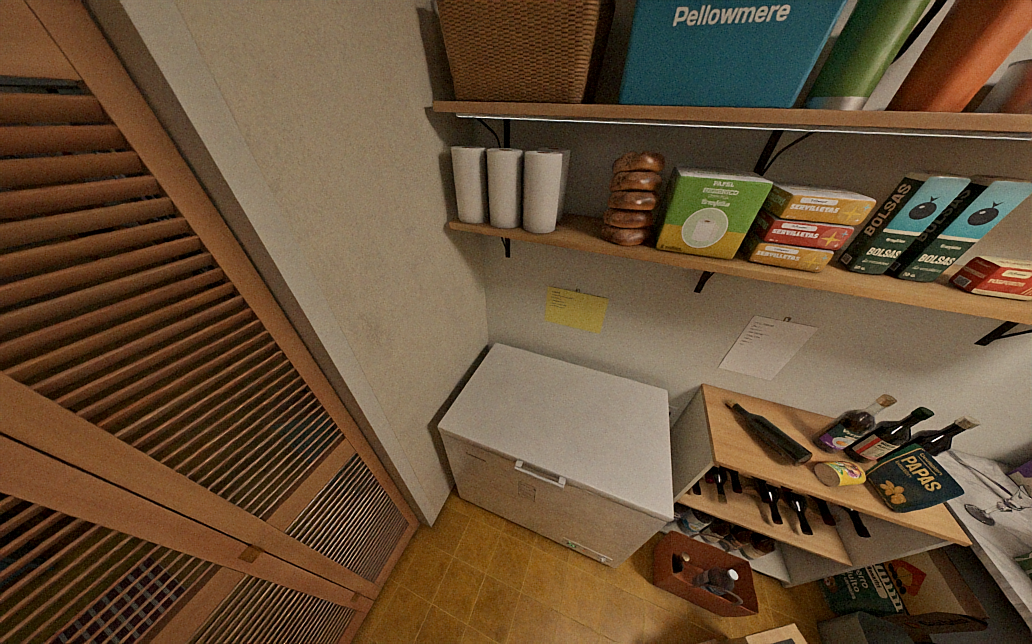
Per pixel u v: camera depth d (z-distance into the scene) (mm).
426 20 726
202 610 634
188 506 562
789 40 507
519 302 1449
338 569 1038
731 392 1293
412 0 674
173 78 374
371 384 865
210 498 594
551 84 668
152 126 409
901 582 1284
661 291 1144
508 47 652
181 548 568
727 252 752
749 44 526
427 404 1216
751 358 1171
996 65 492
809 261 705
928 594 1189
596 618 1327
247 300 569
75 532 1538
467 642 1257
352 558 1105
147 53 355
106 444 442
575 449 1104
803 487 966
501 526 1611
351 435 933
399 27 660
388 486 1212
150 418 485
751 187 656
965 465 1036
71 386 2313
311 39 506
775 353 1123
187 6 370
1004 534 870
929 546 931
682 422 1450
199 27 384
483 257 1363
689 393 1401
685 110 593
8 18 304
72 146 364
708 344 1207
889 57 522
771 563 1447
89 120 373
